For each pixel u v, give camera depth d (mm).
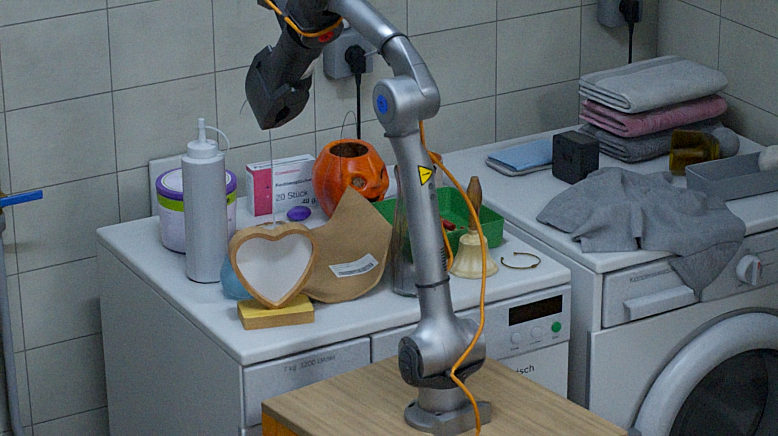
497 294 3195
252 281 3065
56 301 3572
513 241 3368
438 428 2753
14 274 3511
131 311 3363
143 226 3447
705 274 3396
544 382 3313
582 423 2791
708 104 3753
